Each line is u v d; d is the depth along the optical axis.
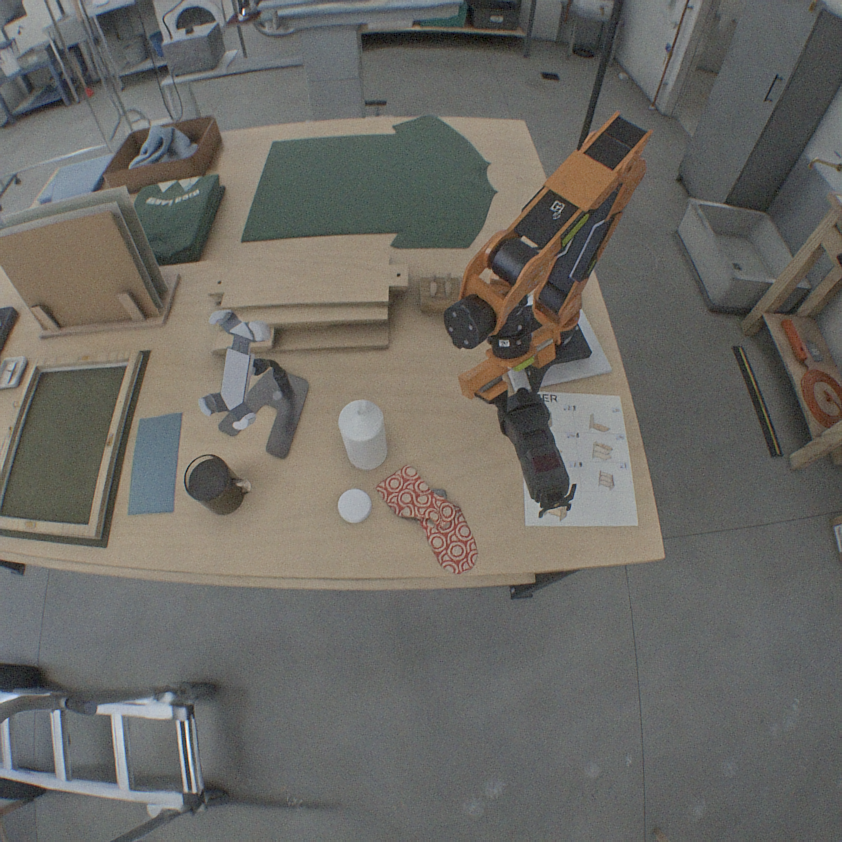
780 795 1.129
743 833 1.082
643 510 0.777
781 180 1.989
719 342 2.061
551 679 1.421
